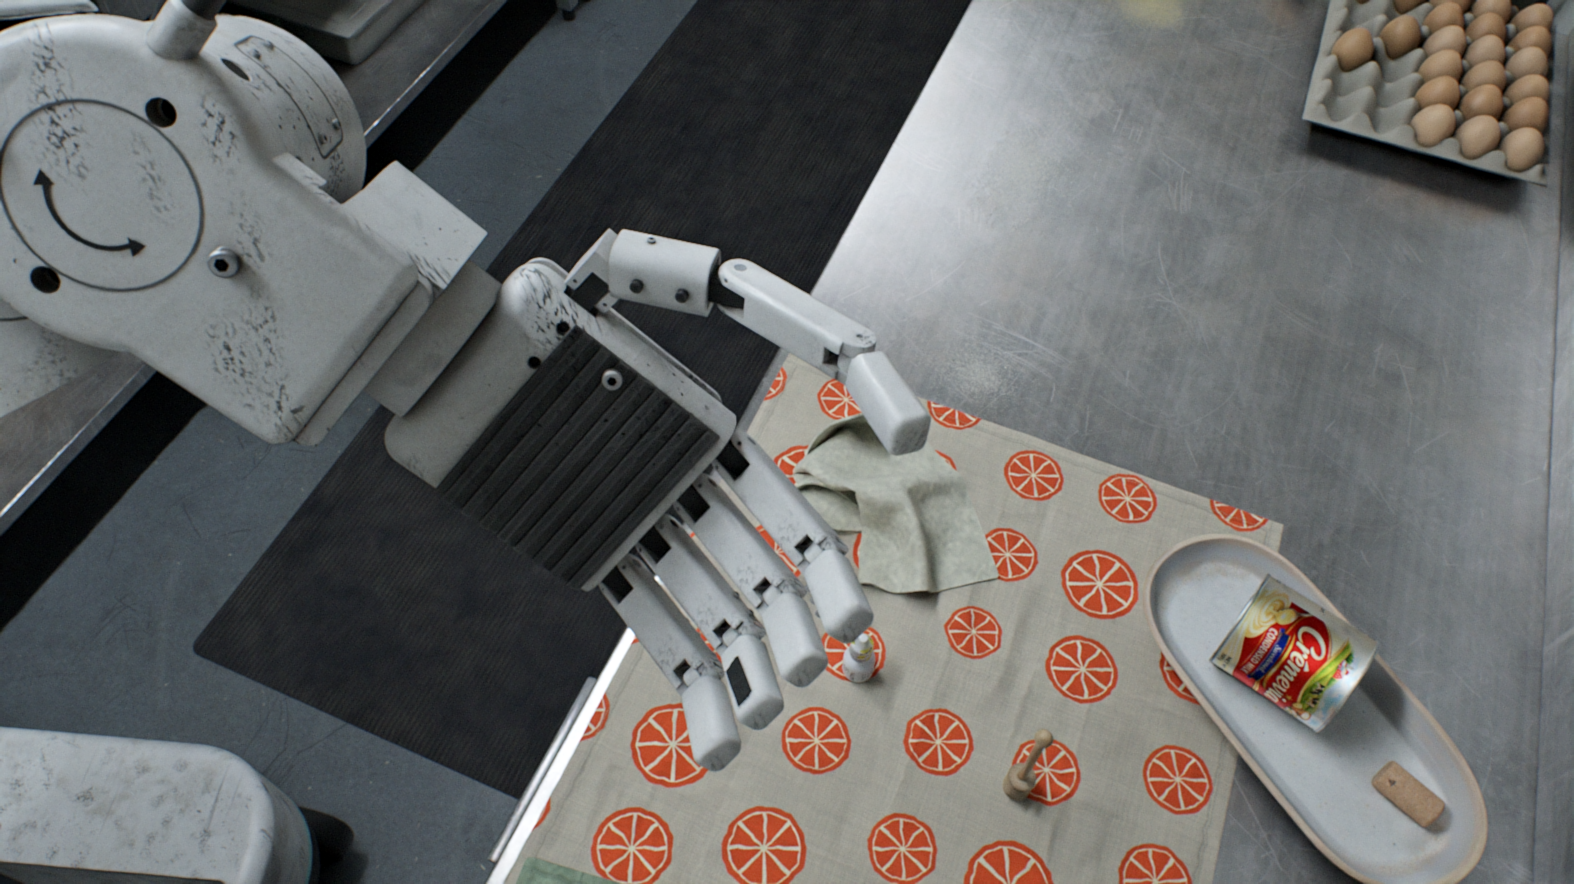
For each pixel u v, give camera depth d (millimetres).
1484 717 878
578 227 2374
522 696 1794
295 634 1841
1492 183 1221
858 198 2449
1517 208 1200
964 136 1236
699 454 359
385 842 1666
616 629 1864
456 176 2452
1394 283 1133
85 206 277
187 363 294
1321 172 1222
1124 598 925
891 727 857
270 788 1368
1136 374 1057
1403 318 1107
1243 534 962
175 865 1279
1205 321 1097
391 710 1775
